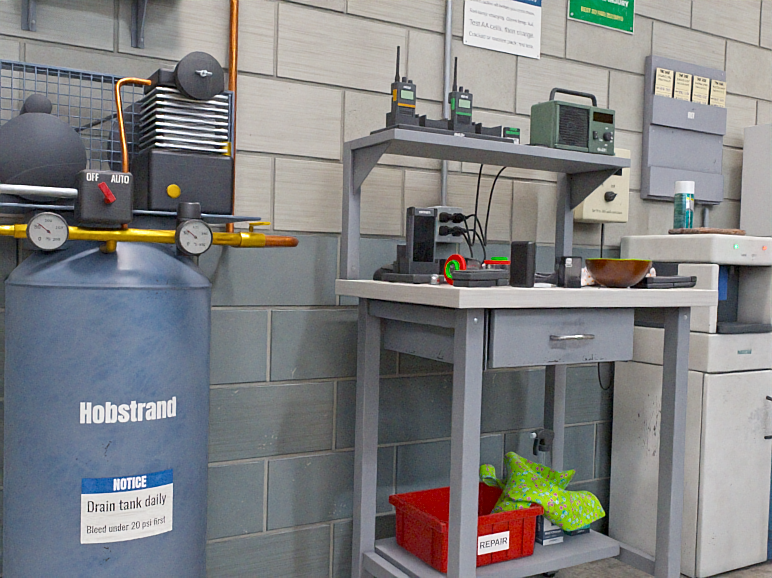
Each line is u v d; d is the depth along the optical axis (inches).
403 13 86.79
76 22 69.79
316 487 83.94
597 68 101.93
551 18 97.54
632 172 105.95
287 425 81.92
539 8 96.24
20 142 54.76
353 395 85.72
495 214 94.45
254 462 80.25
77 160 56.70
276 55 79.68
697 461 91.59
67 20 69.41
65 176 56.34
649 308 78.81
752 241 93.27
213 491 78.14
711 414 90.86
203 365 61.21
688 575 92.60
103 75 64.98
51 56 68.91
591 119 83.82
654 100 105.04
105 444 54.98
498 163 84.59
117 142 66.53
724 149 115.37
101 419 54.79
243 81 77.82
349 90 84.04
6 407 57.66
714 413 91.13
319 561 84.51
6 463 57.60
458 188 91.54
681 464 76.40
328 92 82.56
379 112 85.78
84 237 53.07
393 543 80.09
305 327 82.43
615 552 81.30
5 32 66.97
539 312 65.83
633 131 105.82
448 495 83.25
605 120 84.82
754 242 93.47
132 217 53.60
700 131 110.38
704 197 111.03
